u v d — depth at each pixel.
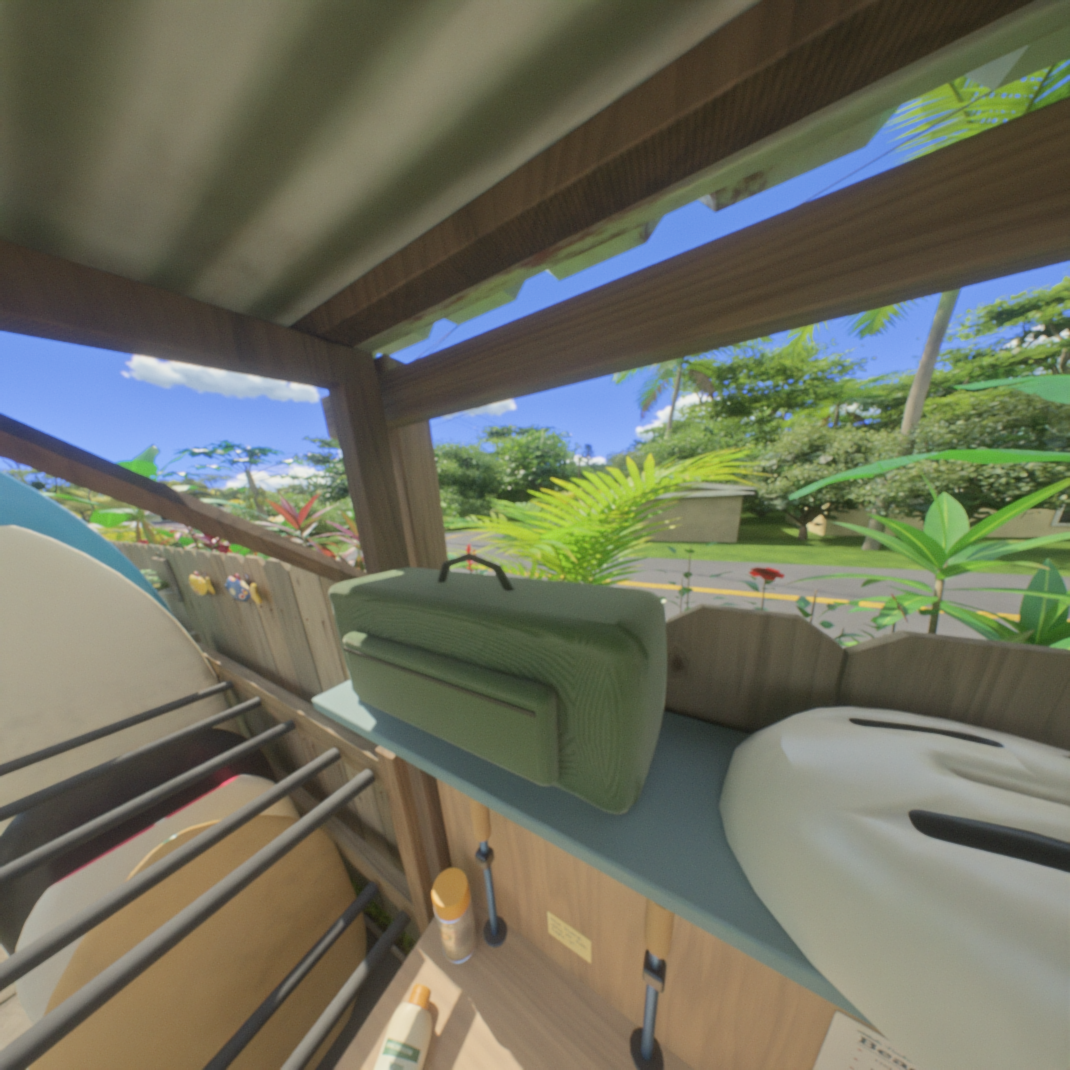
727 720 0.334
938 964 0.123
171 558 1.325
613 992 0.512
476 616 0.247
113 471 0.261
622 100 0.182
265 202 0.229
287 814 0.963
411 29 0.150
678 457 17.133
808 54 0.153
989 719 0.236
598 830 0.225
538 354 0.346
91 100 0.164
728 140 0.190
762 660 0.302
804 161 0.304
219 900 0.434
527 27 0.153
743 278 0.250
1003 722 0.233
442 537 0.653
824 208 0.220
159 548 1.380
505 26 0.152
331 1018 0.608
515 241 0.255
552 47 0.161
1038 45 0.229
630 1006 0.499
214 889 0.442
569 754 0.238
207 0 0.135
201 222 0.240
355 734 0.708
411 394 0.452
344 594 0.341
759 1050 0.390
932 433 6.508
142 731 0.937
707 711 0.343
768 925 0.172
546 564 2.159
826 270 0.227
